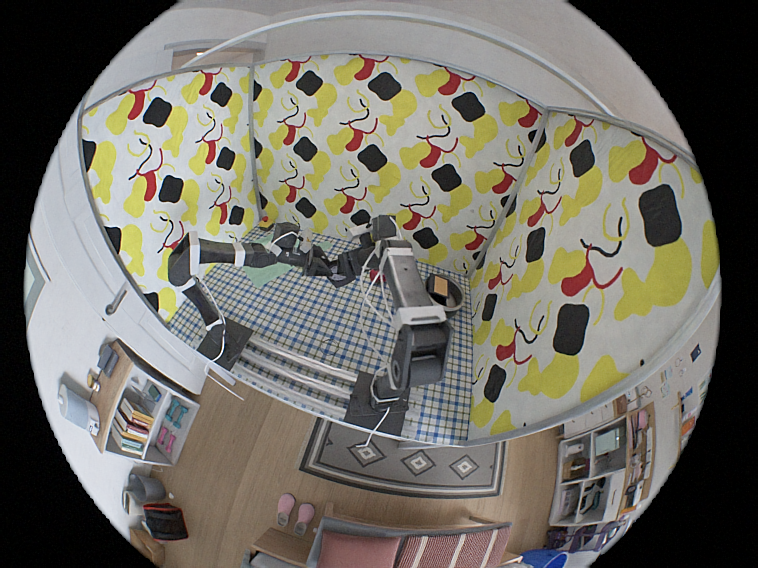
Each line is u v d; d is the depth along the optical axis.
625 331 0.192
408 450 1.224
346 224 1.163
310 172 0.975
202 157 0.626
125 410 0.481
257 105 0.715
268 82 0.617
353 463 1.126
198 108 0.451
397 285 0.383
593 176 0.293
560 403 0.307
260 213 1.216
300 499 0.894
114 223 0.321
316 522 0.794
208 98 0.462
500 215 0.875
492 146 0.671
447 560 0.412
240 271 0.973
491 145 0.670
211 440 0.996
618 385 0.164
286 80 0.613
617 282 0.232
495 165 0.726
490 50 0.559
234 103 0.612
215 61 1.065
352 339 0.837
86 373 0.290
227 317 0.797
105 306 0.410
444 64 0.463
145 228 0.479
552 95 0.608
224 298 0.854
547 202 0.526
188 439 0.928
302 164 0.948
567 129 0.362
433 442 0.608
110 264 0.429
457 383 0.766
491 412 0.561
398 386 0.340
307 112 0.738
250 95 0.655
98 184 0.189
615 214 0.234
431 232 1.065
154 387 0.756
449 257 1.142
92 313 0.385
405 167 0.858
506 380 0.556
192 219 0.722
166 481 0.599
